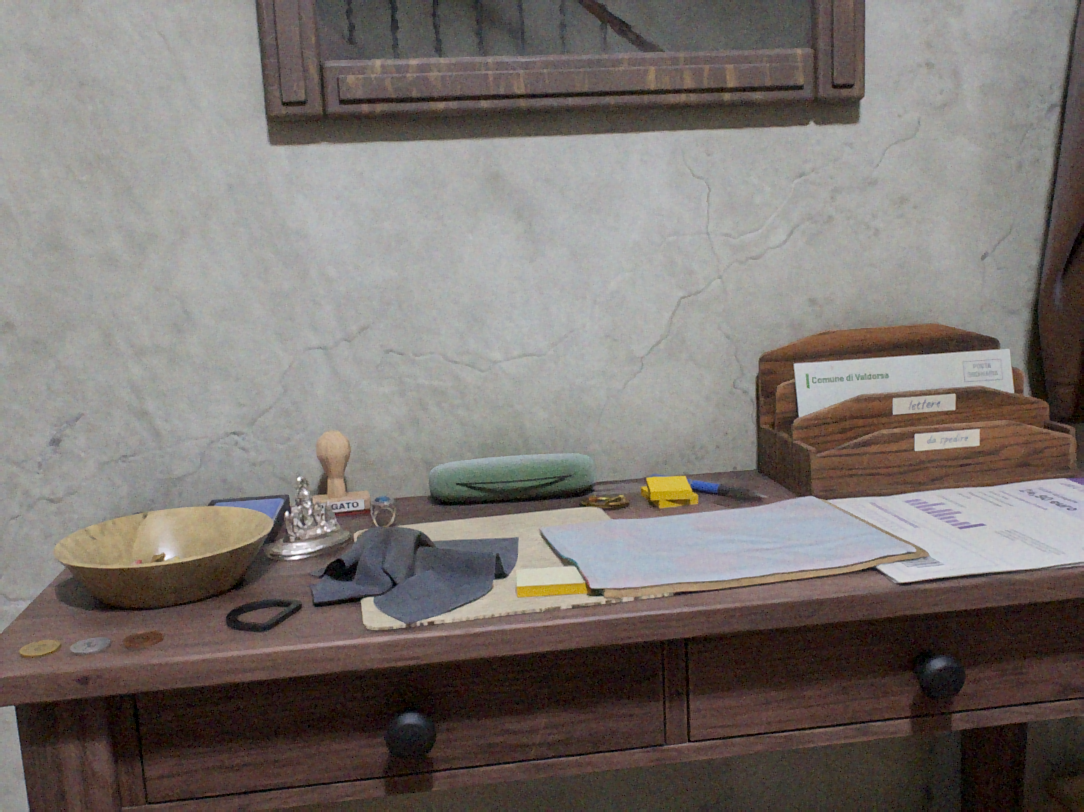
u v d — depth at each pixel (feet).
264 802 2.418
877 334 3.517
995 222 3.591
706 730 2.537
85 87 3.126
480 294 3.389
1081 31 3.309
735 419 3.574
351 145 3.259
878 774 3.871
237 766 2.389
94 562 2.678
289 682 2.374
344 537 2.940
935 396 3.284
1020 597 2.458
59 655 2.246
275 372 3.332
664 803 3.768
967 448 3.179
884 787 3.883
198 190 3.217
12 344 3.209
